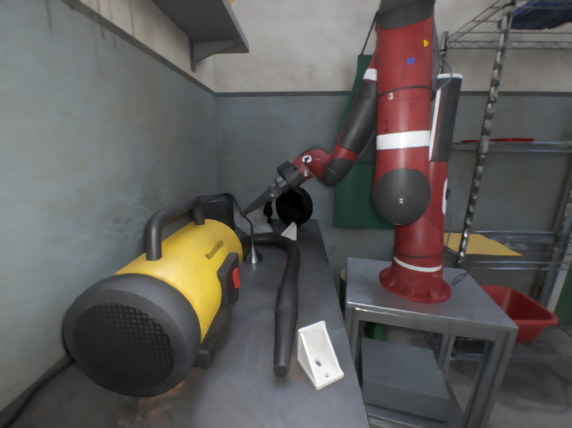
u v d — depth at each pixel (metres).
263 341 0.435
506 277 1.303
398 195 0.505
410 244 0.694
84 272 0.453
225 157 1.227
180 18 0.707
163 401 0.328
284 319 0.433
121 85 0.540
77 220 0.437
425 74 0.451
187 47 0.852
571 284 1.293
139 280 0.287
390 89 0.471
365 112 0.648
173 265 0.341
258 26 1.068
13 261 0.336
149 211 0.654
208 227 0.498
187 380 0.359
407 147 0.485
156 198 0.686
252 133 1.189
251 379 0.362
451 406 0.801
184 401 0.329
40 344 0.373
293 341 0.436
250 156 1.219
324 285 0.617
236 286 0.445
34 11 0.353
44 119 0.375
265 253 0.807
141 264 0.330
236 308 0.527
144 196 0.632
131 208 0.582
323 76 1.105
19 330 0.343
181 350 0.283
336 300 0.555
